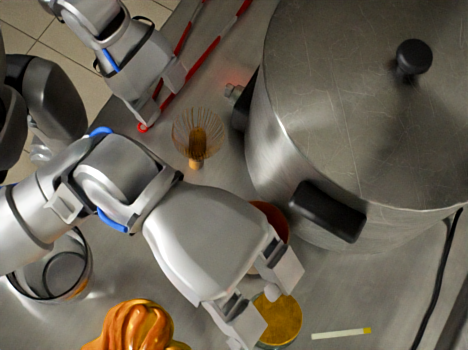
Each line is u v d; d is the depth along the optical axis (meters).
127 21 0.633
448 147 0.589
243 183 0.826
